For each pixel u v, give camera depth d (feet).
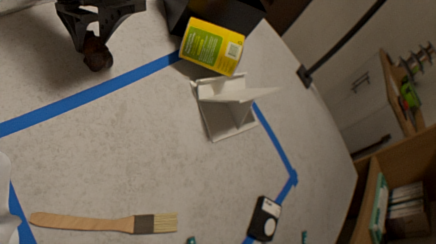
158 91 1.105
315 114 0.998
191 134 0.973
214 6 1.056
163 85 1.126
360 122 1.168
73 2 1.018
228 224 0.700
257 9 0.962
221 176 0.843
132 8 0.853
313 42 3.158
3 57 1.191
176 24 1.243
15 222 0.696
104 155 0.923
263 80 1.165
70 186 0.847
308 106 1.041
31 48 1.229
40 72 1.147
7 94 1.071
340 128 1.544
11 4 1.375
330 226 0.491
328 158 0.781
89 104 1.057
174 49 1.268
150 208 0.788
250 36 1.398
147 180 0.858
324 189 0.662
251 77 1.175
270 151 0.887
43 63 1.177
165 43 1.291
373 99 1.038
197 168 0.876
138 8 0.843
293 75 1.203
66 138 0.963
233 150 0.913
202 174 0.858
